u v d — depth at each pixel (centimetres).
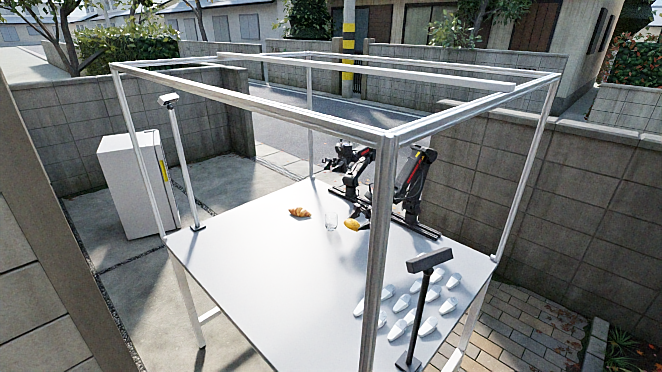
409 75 75.9
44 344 64.4
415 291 117.1
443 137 236.1
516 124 198.0
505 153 208.7
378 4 974.2
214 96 60.4
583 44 673.4
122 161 244.8
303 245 142.7
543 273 217.1
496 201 223.9
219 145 468.7
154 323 197.5
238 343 186.3
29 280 58.9
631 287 182.5
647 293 177.7
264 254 136.5
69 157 338.0
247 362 175.6
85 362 72.3
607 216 179.7
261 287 119.0
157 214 139.2
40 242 58.2
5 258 55.1
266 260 133.0
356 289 118.8
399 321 102.5
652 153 156.9
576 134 176.3
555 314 208.0
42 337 63.7
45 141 318.1
